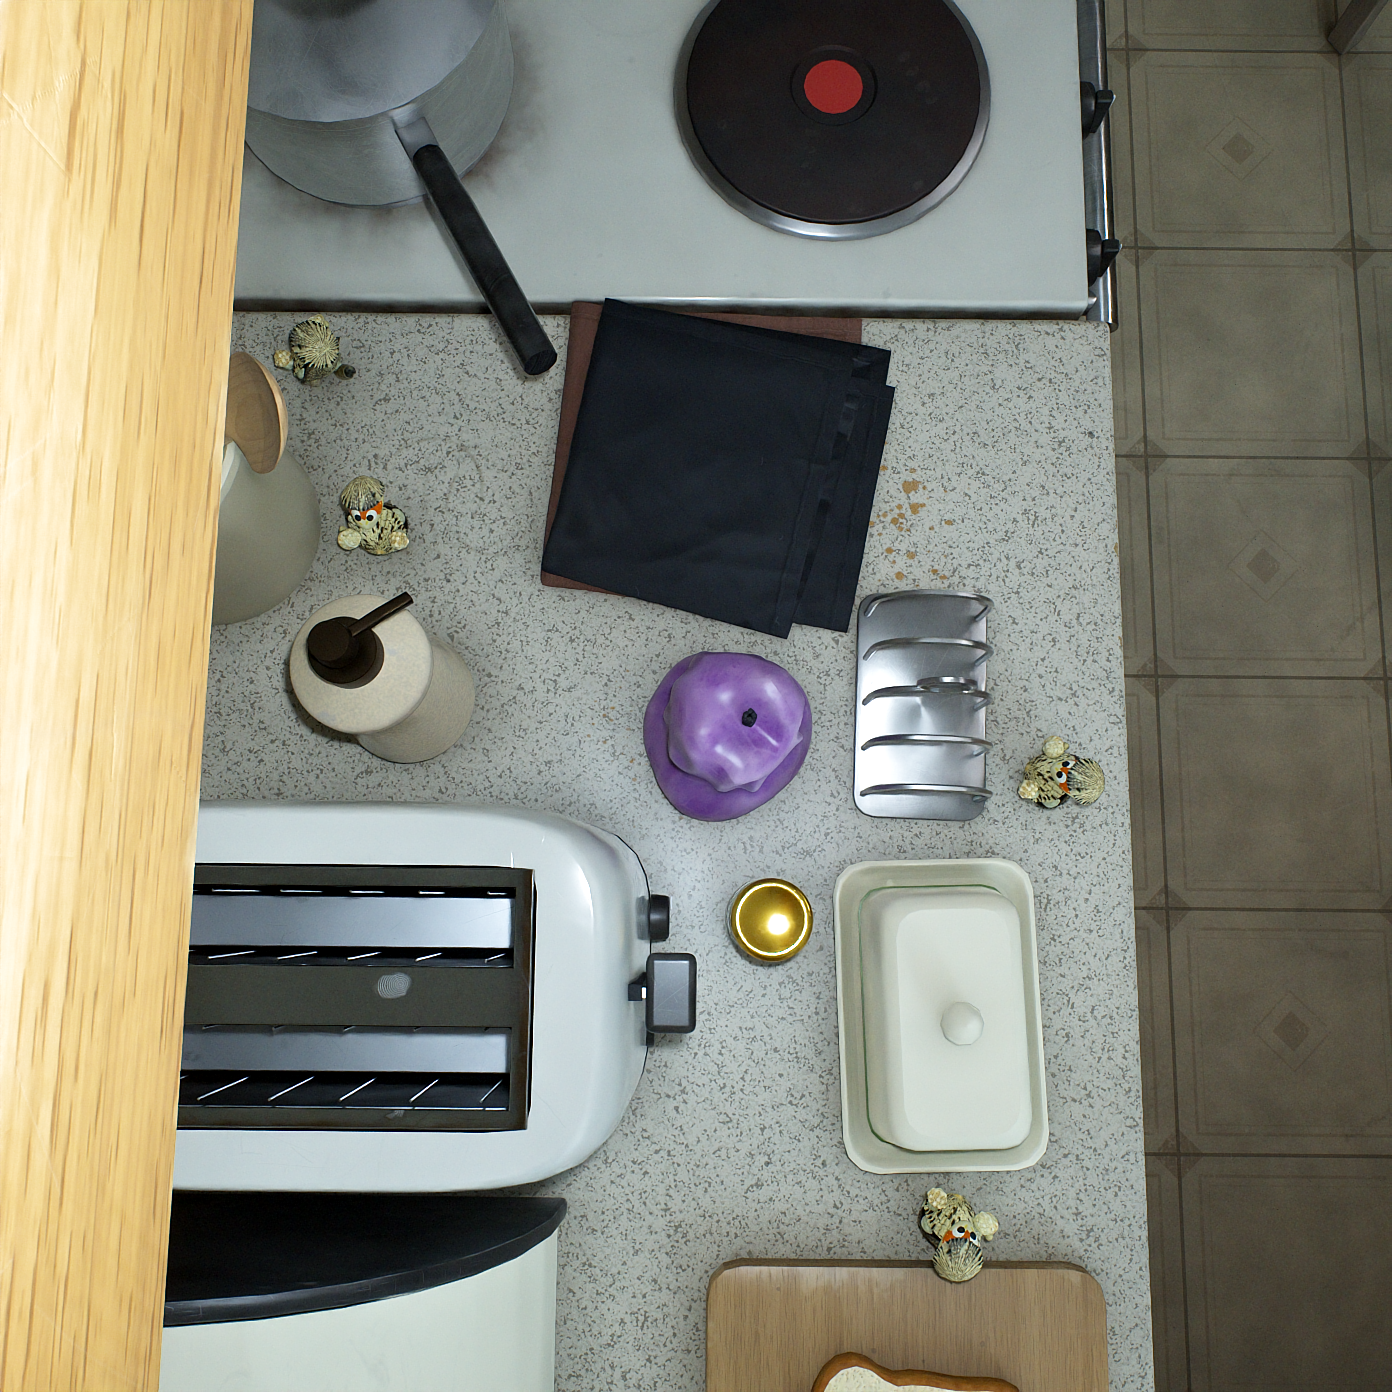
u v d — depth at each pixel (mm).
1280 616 1664
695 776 673
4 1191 124
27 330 127
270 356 755
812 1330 658
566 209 765
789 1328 658
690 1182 684
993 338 758
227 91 181
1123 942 704
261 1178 502
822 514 733
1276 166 1761
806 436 739
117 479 147
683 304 760
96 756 143
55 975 134
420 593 733
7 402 123
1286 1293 1537
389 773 717
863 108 769
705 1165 686
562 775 717
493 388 752
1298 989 1591
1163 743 1638
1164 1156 1560
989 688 726
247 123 697
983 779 714
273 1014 511
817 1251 679
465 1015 511
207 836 522
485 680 725
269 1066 577
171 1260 557
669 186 768
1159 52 1787
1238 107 1774
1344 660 1655
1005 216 765
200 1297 508
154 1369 160
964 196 767
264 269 759
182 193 165
